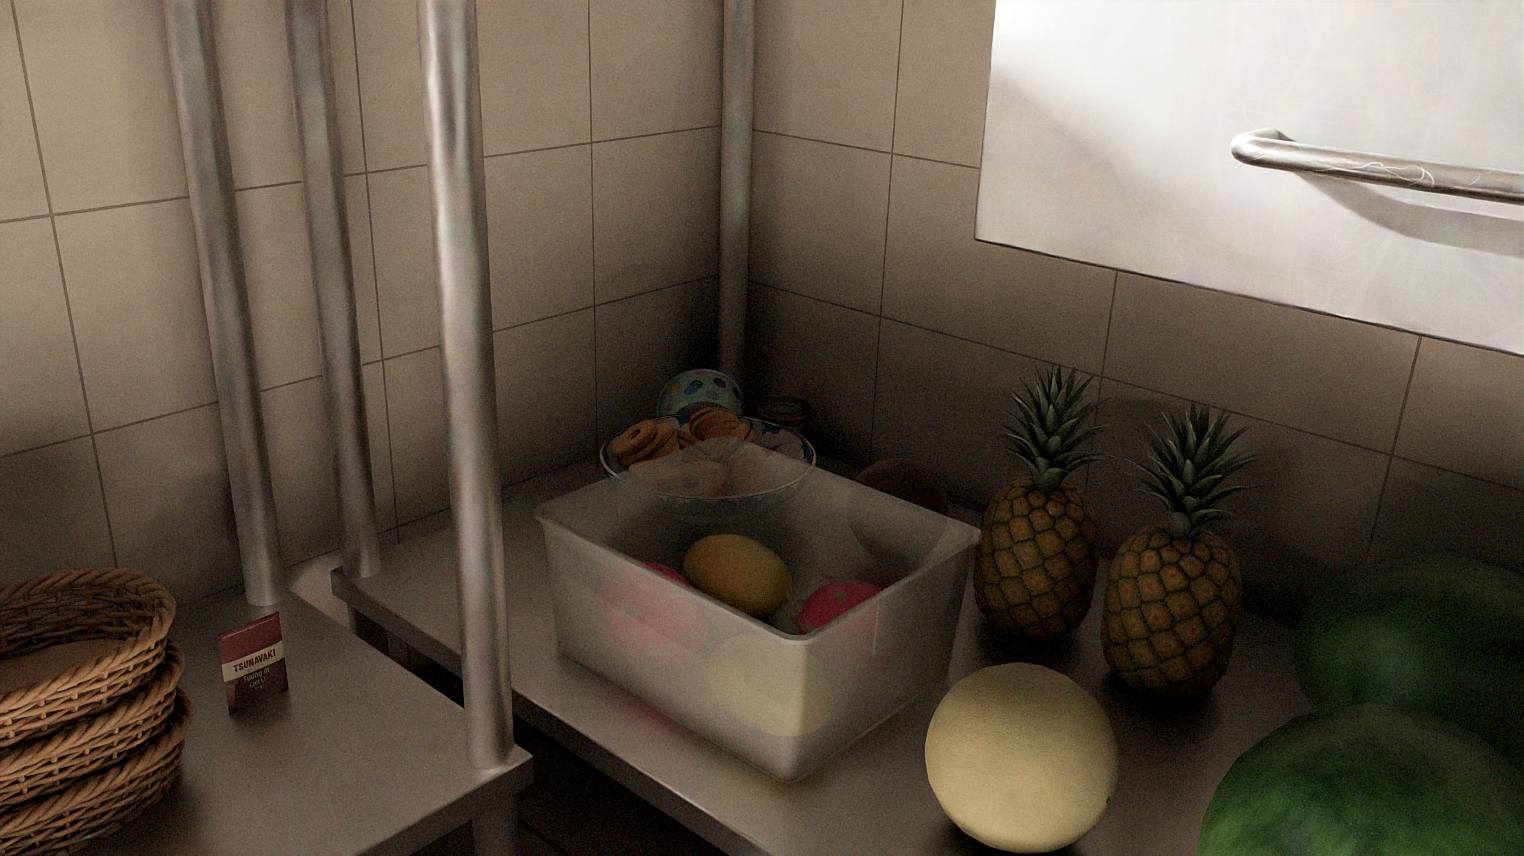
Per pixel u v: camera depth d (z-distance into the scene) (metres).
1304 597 1.271
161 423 1.173
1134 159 0.598
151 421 1.165
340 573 1.310
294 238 1.222
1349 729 0.790
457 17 0.801
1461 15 0.493
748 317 1.694
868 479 1.322
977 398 1.477
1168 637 1.090
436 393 1.402
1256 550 1.293
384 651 1.349
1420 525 1.176
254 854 0.919
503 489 1.517
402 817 0.961
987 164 0.653
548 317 1.495
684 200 1.613
